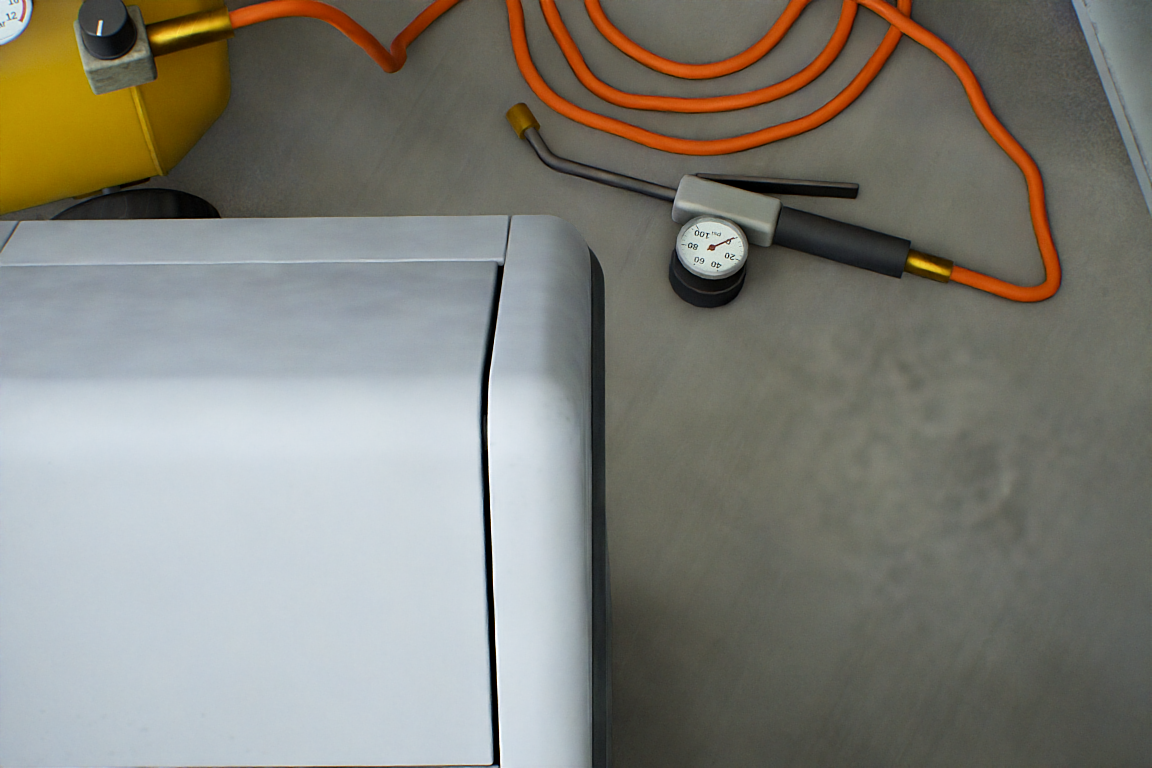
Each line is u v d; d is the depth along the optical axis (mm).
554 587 1467
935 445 2322
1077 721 2243
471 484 1439
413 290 1562
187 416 1435
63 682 1493
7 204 2197
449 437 1430
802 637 2271
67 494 1445
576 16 2458
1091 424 2324
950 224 2385
